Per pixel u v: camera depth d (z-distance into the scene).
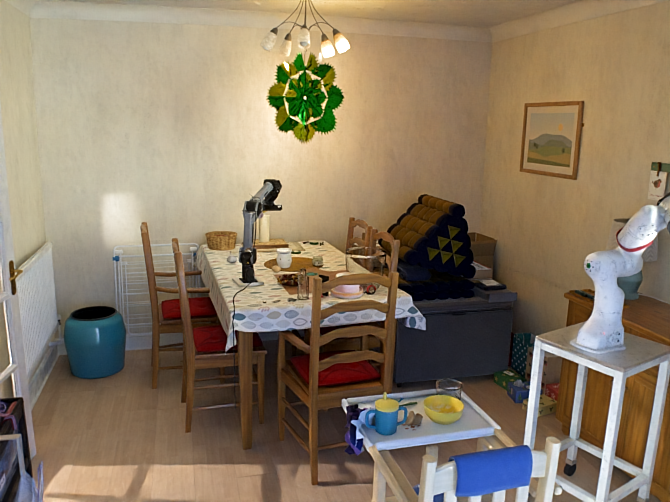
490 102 4.528
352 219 4.077
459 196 4.664
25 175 3.465
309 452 2.707
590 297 2.921
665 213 2.070
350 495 2.606
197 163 4.091
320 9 3.797
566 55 3.604
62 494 2.549
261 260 3.729
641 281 2.915
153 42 3.852
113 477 2.691
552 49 3.738
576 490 2.323
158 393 3.554
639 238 2.123
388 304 2.626
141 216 4.068
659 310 2.755
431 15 3.919
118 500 2.525
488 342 3.758
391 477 1.473
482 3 3.487
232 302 2.840
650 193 2.963
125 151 3.951
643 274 3.058
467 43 4.414
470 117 4.546
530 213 4.063
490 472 1.343
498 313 3.730
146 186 4.035
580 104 3.463
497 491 1.392
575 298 2.950
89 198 3.954
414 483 2.702
